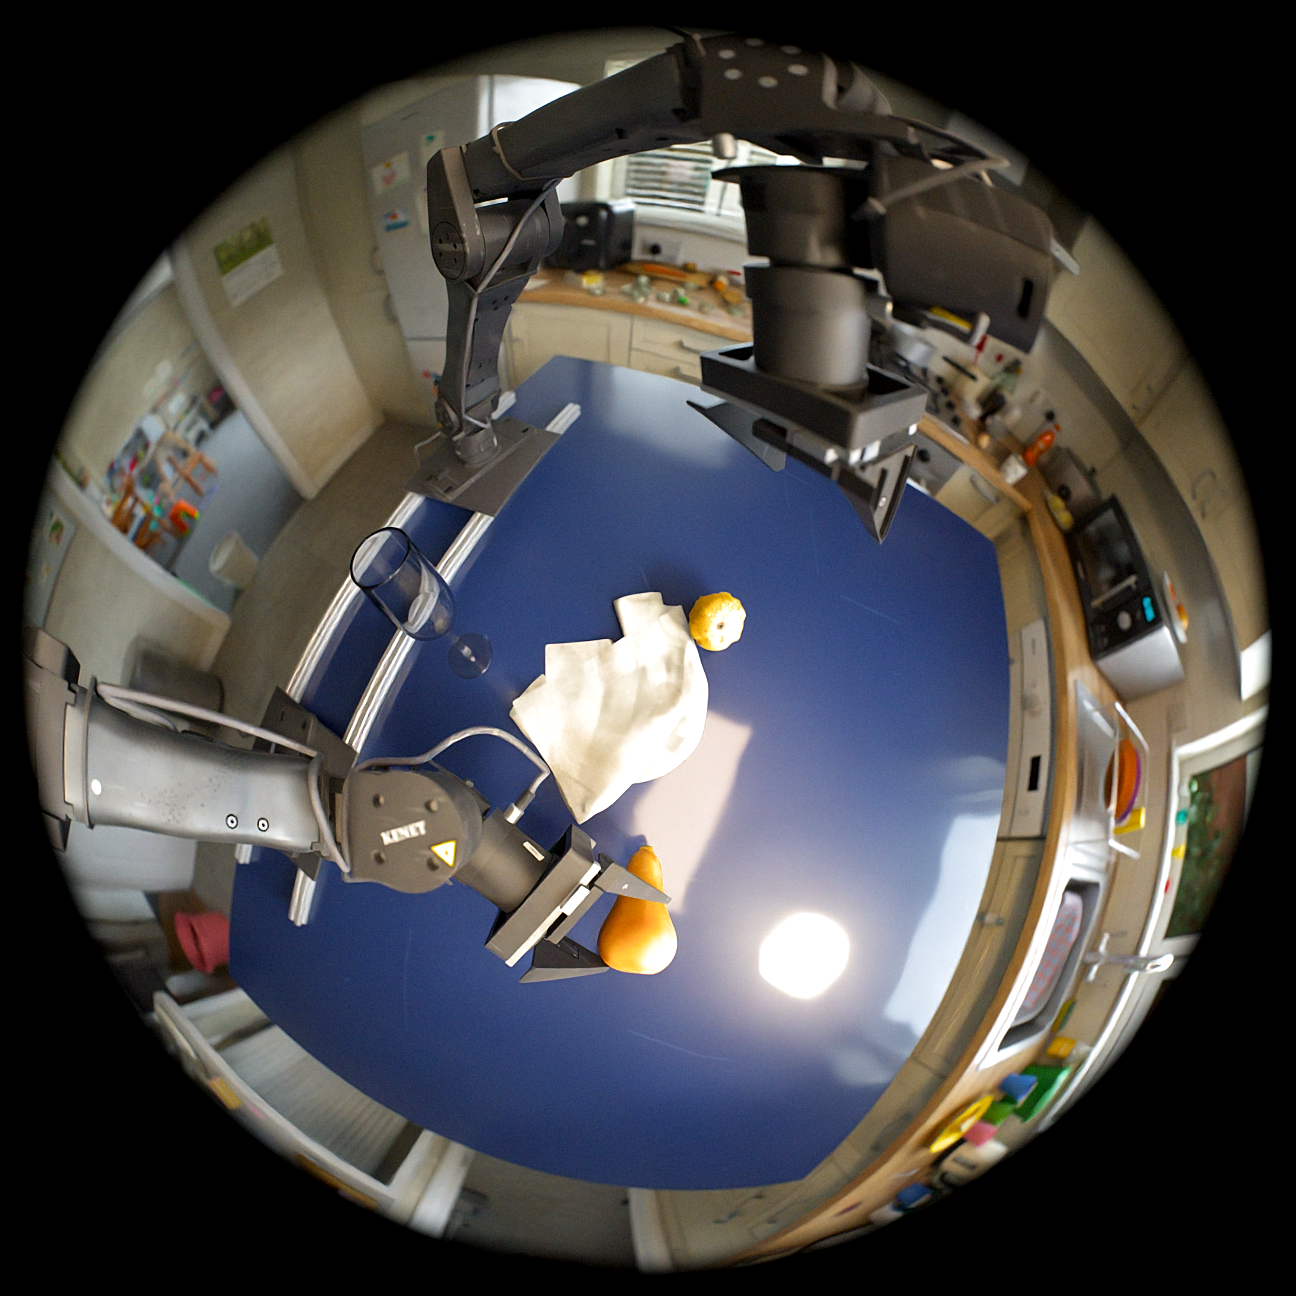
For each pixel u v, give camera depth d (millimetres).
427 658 418
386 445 1718
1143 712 439
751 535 520
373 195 368
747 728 424
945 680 472
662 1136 208
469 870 199
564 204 655
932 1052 330
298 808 145
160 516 1446
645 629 440
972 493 883
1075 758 446
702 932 340
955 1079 201
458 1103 201
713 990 313
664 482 540
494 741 394
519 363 1174
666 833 377
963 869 371
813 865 373
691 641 437
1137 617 375
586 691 412
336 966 260
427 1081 210
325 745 341
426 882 137
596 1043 276
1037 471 854
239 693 1151
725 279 911
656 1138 206
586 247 813
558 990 301
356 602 433
